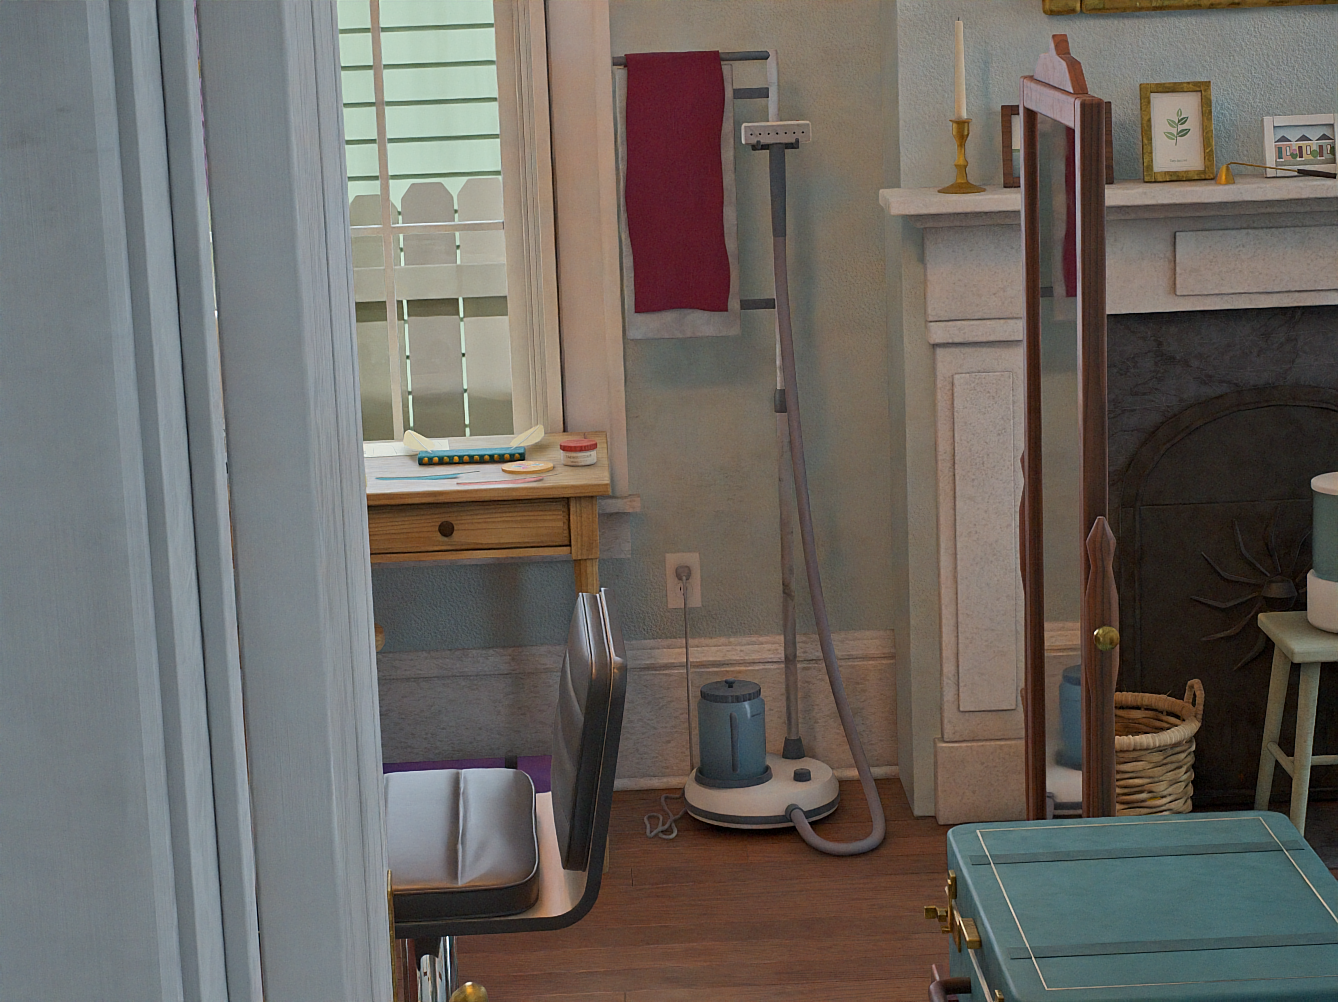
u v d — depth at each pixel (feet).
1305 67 17.817
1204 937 10.009
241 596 4.520
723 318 18.456
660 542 19.276
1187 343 18.090
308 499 4.499
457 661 19.342
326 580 4.709
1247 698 18.494
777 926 16.797
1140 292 17.891
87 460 3.884
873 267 18.963
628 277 18.385
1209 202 17.310
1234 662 18.444
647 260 18.357
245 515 4.495
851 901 17.165
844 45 18.674
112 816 3.983
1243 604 18.371
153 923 4.014
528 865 9.600
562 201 18.752
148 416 3.935
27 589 3.926
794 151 18.797
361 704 6.103
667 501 19.223
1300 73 17.823
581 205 18.771
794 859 17.953
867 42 18.675
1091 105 11.201
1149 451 18.157
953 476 18.096
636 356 19.026
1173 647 18.411
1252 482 18.218
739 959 16.298
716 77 18.146
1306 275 17.878
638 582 19.325
